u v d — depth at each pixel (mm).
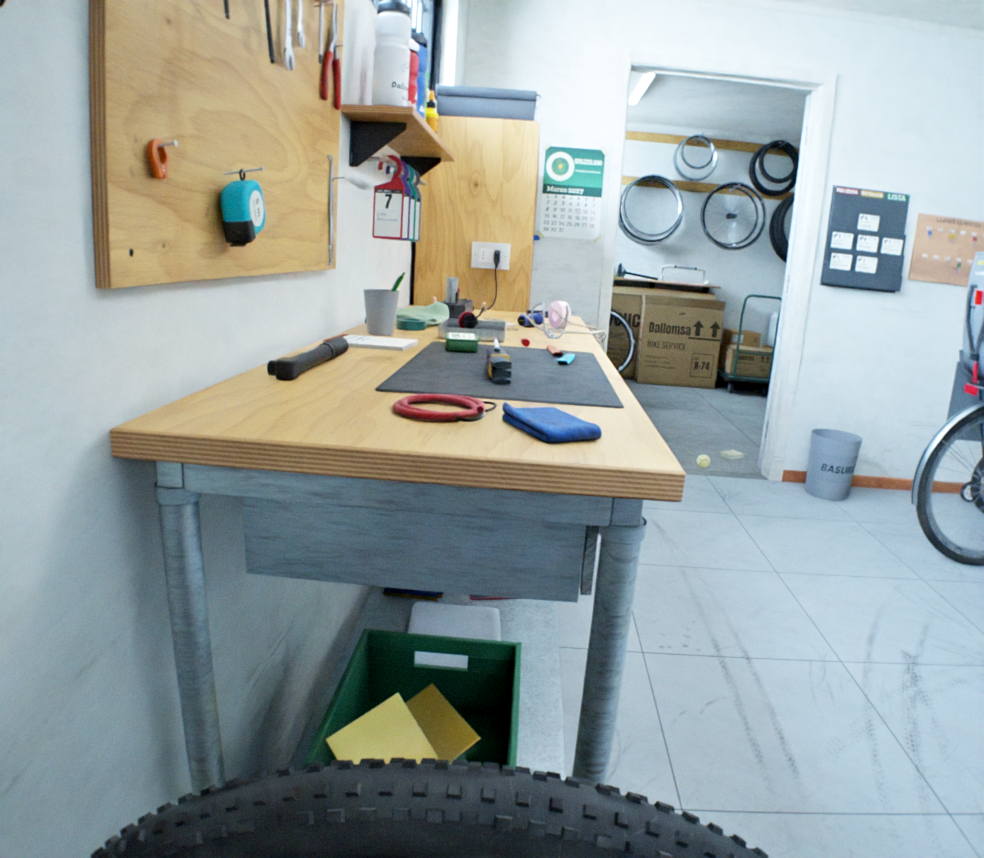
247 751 1066
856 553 2735
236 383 852
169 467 661
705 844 402
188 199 734
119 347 658
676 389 6160
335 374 950
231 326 922
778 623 2145
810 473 3444
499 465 615
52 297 549
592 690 705
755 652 1971
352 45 1346
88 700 633
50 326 550
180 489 665
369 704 1284
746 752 1540
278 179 993
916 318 3399
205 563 891
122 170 603
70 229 563
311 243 1176
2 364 496
